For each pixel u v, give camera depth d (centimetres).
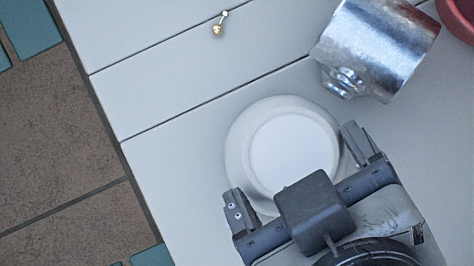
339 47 61.8
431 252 53.3
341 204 51.6
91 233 145.4
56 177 145.8
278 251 54.2
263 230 56.1
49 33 101.7
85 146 146.0
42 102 146.3
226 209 59.9
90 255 145.3
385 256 50.9
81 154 145.9
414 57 61.0
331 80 68.4
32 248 145.3
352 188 55.2
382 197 53.5
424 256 53.2
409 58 61.1
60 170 145.8
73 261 145.2
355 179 55.6
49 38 101.7
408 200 52.8
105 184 145.8
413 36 61.2
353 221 52.4
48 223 145.5
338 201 51.7
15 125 146.1
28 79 146.4
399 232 51.9
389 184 54.5
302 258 53.0
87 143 146.0
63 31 146.8
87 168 145.8
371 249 50.7
